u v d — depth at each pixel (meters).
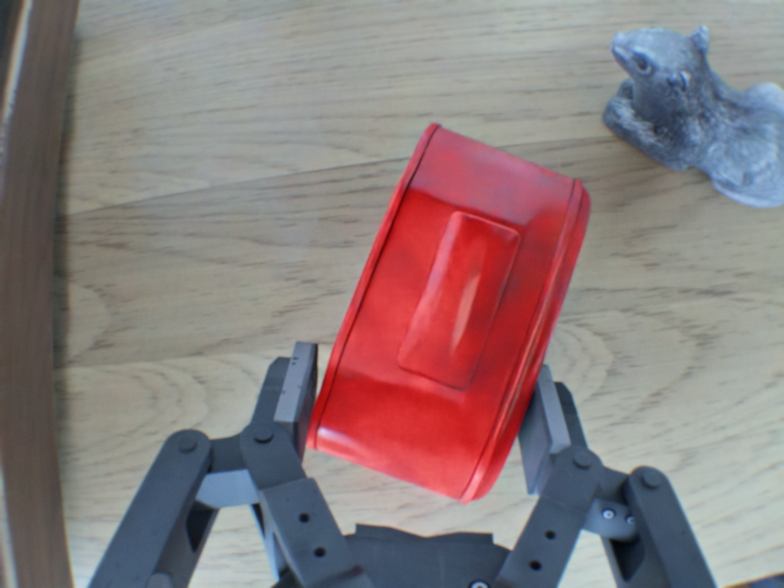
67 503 0.270
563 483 0.133
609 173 0.269
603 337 0.257
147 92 0.305
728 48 0.273
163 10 0.314
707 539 0.235
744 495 0.236
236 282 0.280
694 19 0.278
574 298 0.261
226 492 0.138
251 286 0.278
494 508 0.250
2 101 0.235
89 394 0.279
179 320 0.280
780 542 0.230
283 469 0.131
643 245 0.262
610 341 0.256
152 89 0.305
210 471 0.134
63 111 0.282
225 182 0.289
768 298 0.250
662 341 0.253
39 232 0.257
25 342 0.238
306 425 0.164
